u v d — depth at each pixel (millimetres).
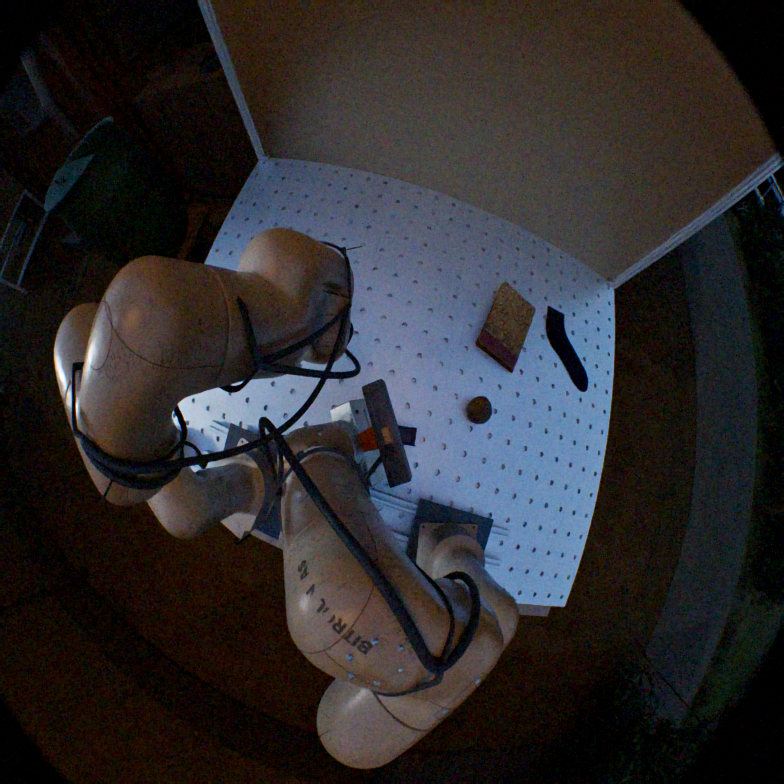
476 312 622
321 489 187
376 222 653
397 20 278
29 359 1513
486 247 645
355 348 610
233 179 1371
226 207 1628
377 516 171
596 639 1229
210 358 142
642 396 1460
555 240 633
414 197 664
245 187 676
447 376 602
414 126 500
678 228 344
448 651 108
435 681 98
